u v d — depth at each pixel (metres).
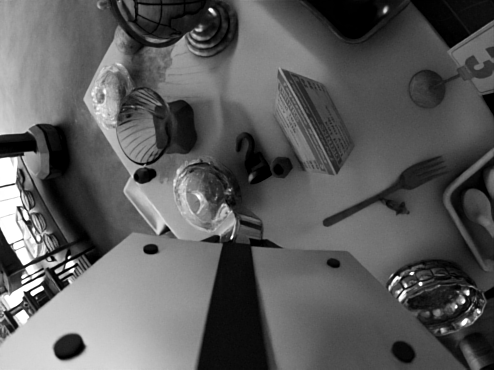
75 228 1.796
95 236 1.701
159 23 0.178
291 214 0.339
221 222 0.175
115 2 0.146
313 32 0.260
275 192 0.337
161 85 0.343
